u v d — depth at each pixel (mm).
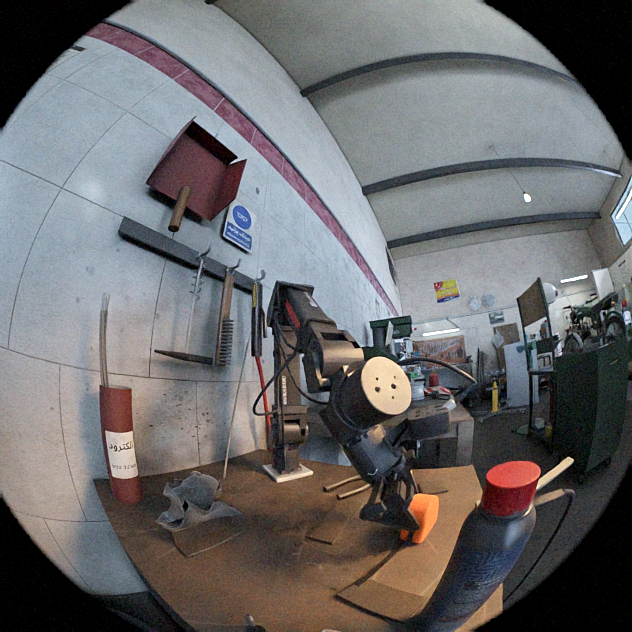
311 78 1608
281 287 465
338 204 1885
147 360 381
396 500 145
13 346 113
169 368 425
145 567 65
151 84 314
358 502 276
